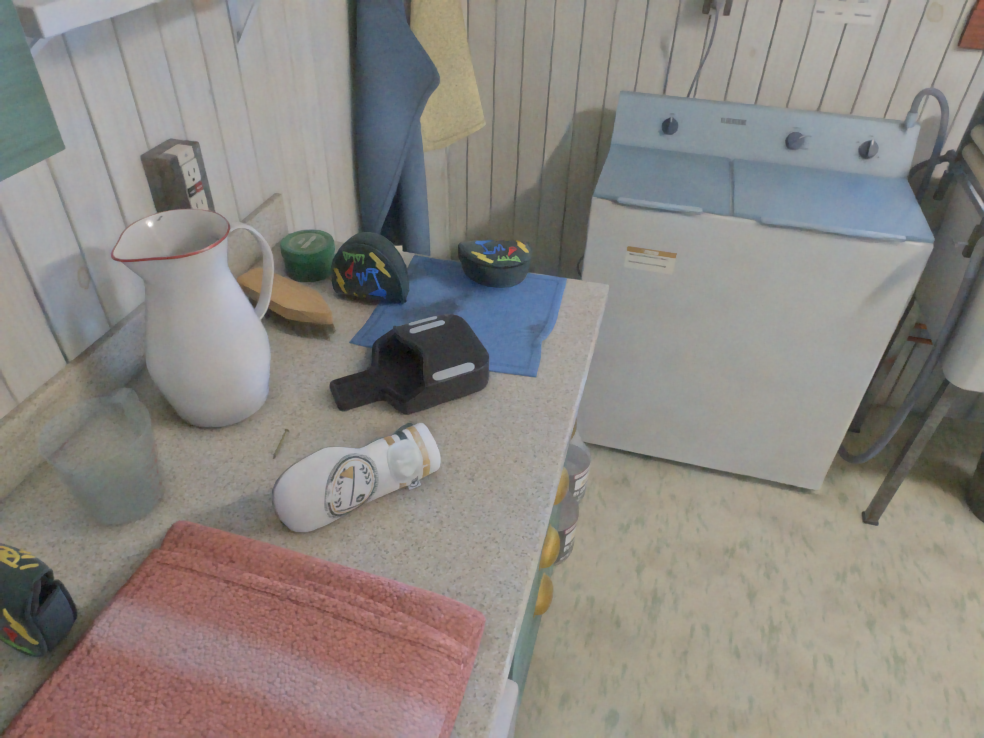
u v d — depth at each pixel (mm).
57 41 803
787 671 1655
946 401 1711
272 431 927
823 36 1811
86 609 719
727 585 1834
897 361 2299
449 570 766
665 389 1969
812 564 1893
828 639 1722
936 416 1743
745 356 1837
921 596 1824
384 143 1555
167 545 741
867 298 1655
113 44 882
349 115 1549
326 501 784
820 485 2029
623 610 1770
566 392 1003
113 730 596
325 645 659
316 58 1366
